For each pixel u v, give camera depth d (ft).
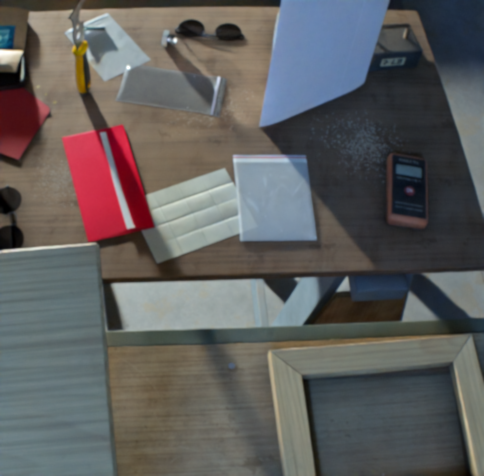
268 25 4.913
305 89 4.357
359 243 4.091
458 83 7.913
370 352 3.471
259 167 4.336
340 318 4.454
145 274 3.992
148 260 4.033
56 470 1.847
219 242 4.090
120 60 4.742
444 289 6.664
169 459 3.349
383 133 4.472
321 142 4.430
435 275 6.735
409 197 4.124
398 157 4.261
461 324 3.678
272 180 4.292
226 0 8.480
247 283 6.691
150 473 3.317
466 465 3.295
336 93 4.561
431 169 4.345
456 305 6.584
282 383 3.399
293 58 4.044
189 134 4.449
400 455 3.349
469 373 3.413
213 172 4.314
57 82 4.649
